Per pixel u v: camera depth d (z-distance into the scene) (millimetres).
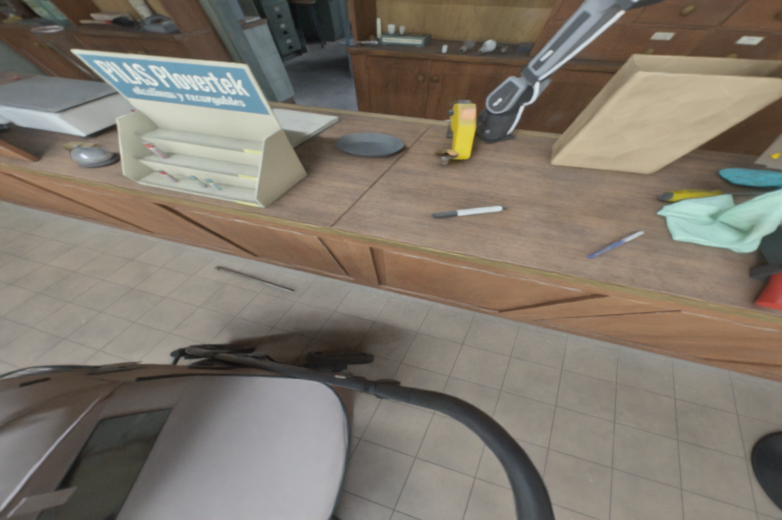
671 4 956
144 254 1477
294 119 720
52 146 672
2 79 974
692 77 375
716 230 457
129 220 1129
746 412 974
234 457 420
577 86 1267
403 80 1462
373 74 1472
